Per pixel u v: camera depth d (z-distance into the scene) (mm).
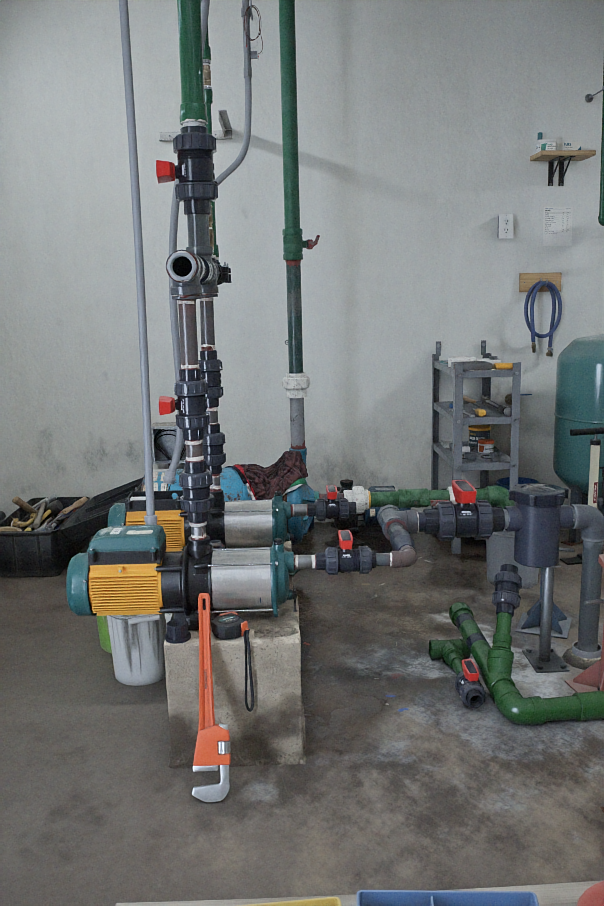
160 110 3638
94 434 3925
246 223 3749
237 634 1935
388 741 2082
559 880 1564
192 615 2036
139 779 1939
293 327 3297
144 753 2051
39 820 1788
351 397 3926
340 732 2131
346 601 3030
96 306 3804
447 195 3750
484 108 3677
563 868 1597
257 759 1993
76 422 3910
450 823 1750
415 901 758
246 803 1839
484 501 2387
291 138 3149
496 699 2179
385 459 3992
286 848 1684
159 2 3545
